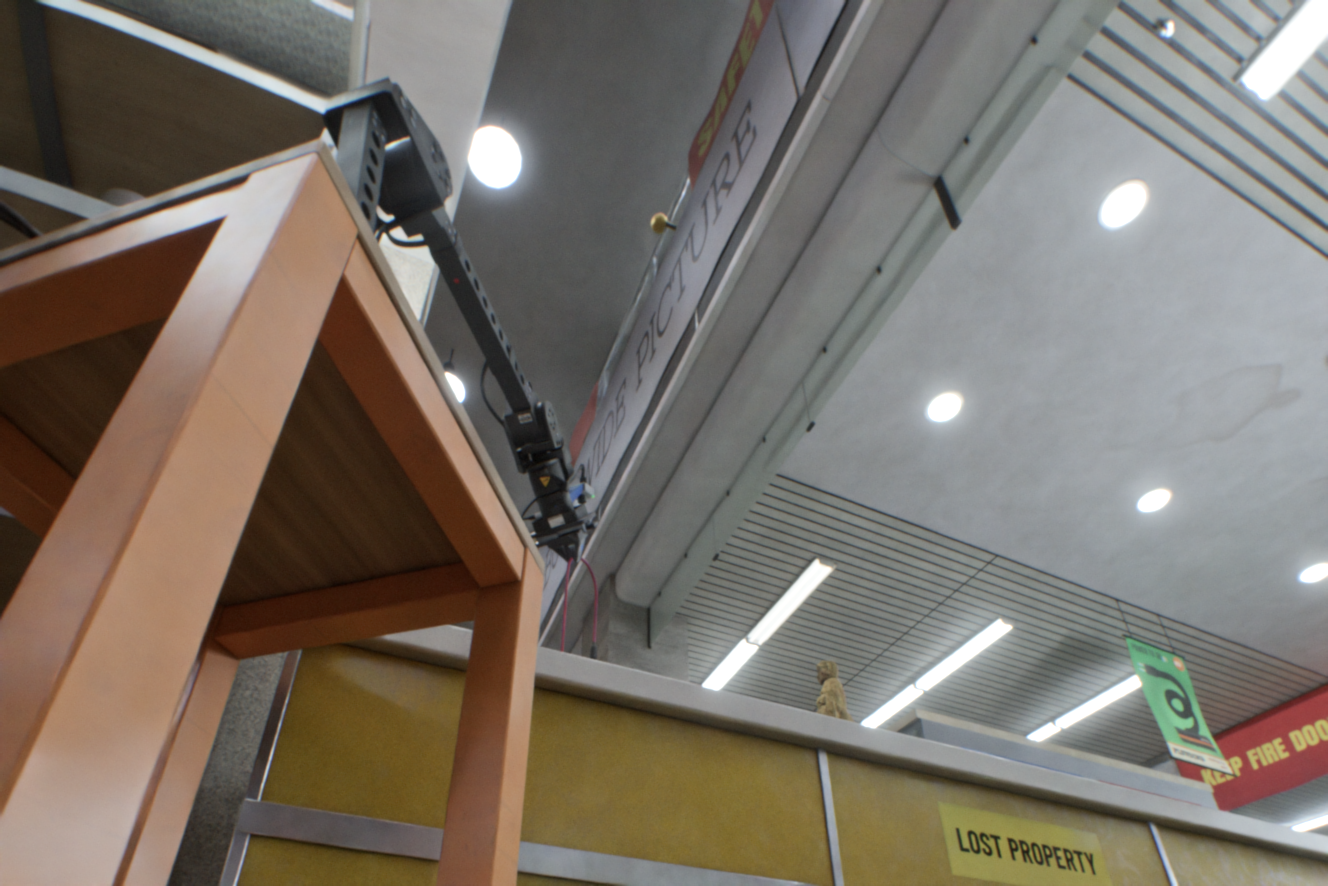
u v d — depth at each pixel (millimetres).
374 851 657
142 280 385
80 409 497
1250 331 4519
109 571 228
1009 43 3378
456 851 486
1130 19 3289
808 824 868
